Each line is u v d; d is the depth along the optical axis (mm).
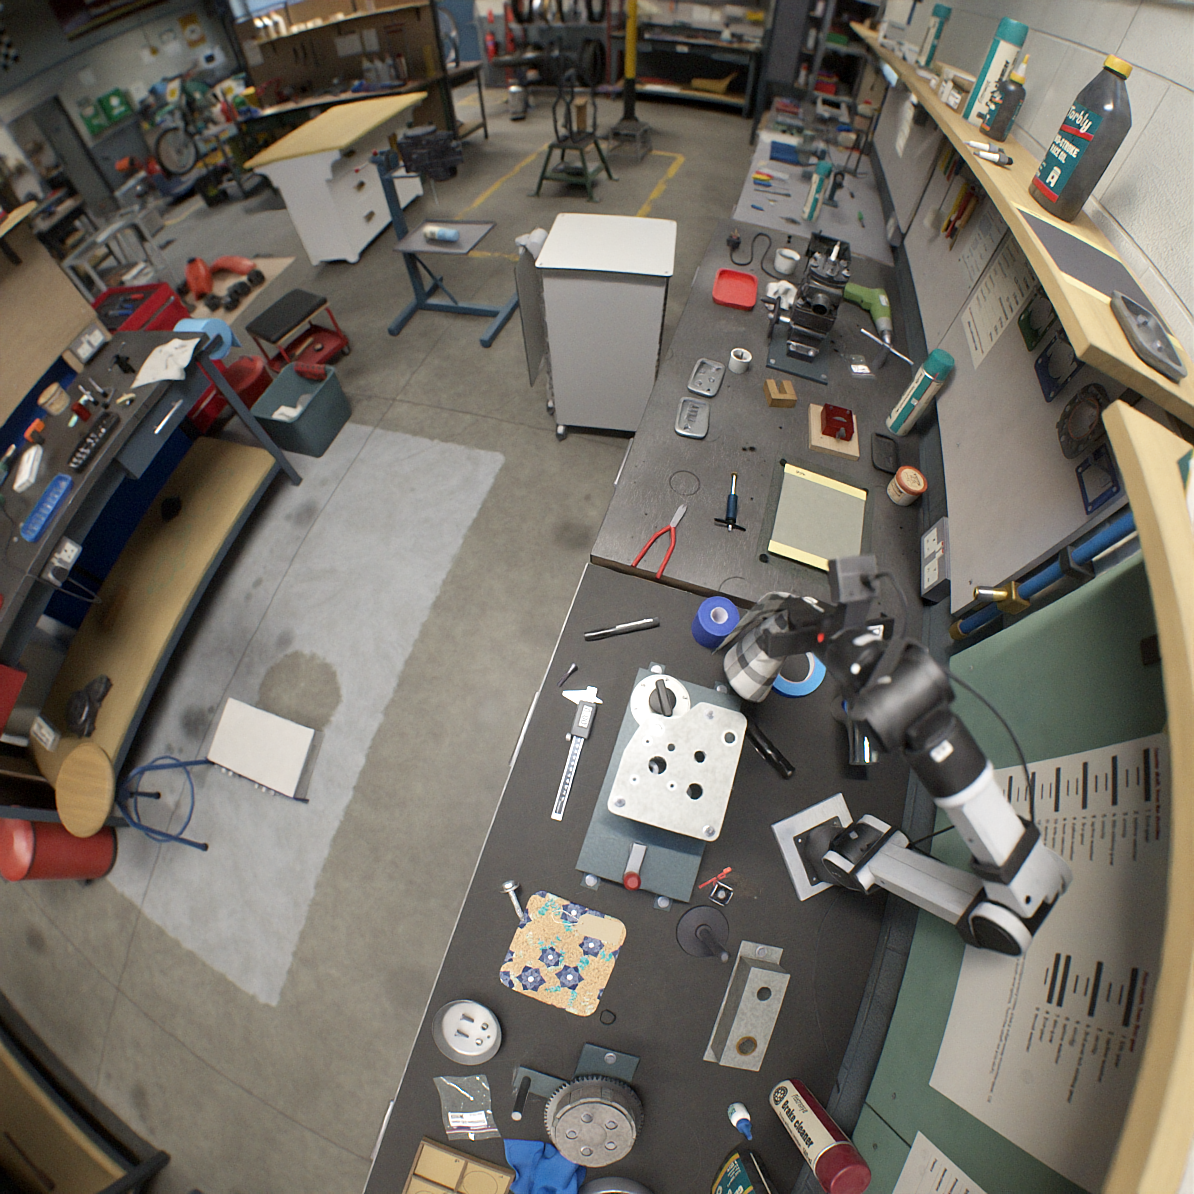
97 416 1168
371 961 1350
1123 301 321
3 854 986
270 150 2224
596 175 3231
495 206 3260
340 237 2702
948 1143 299
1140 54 269
